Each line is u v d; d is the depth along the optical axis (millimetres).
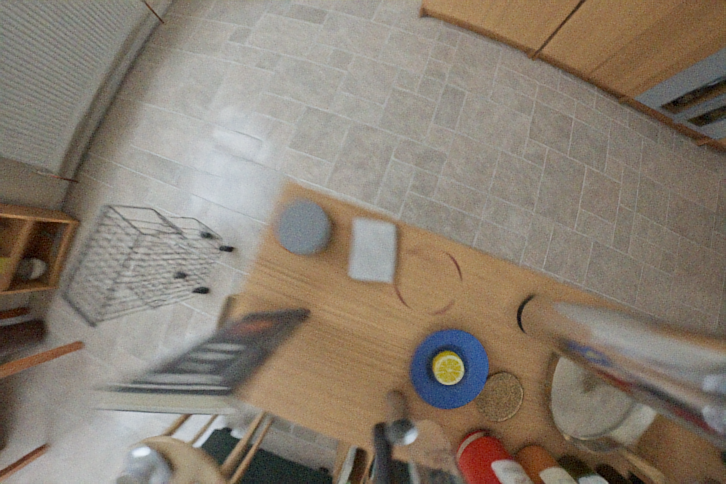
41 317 959
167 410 109
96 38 868
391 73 1093
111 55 950
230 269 993
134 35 1059
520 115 1075
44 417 907
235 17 1132
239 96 1078
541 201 1031
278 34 1117
